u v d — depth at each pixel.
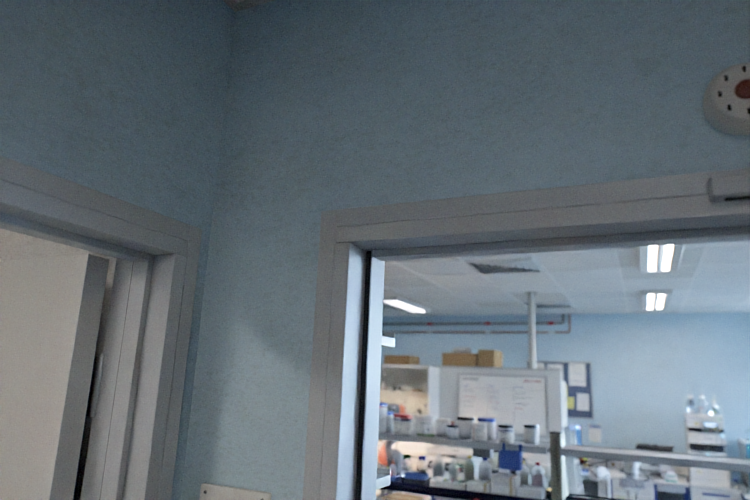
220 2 1.118
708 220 0.717
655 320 7.443
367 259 0.952
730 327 7.071
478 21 0.911
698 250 4.133
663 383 7.243
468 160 0.863
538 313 7.992
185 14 1.026
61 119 0.789
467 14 0.922
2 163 0.702
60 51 0.794
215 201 1.064
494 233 0.820
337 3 1.047
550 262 4.734
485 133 0.861
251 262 0.996
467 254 0.901
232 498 0.893
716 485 6.225
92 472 0.923
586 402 7.560
